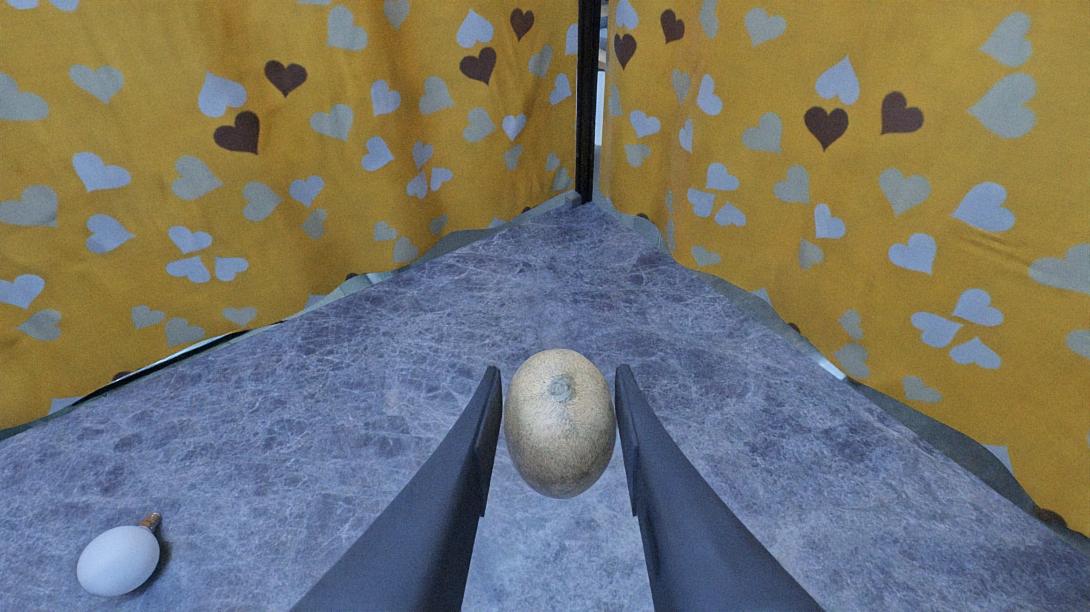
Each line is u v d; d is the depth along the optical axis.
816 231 0.546
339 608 0.088
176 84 0.462
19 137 0.437
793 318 0.617
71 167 0.469
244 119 0.510
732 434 0.526
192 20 0.444
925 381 0.517
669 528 0.105
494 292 0.680
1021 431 0.473
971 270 0.438
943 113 0.403
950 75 0.391
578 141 0.751
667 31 0.606
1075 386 0.423
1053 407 0.442
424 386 0.577
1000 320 0.443
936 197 0.428
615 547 0.451
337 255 0.674
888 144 0.448
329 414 0.554
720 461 0.505
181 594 0.434
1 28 0.396
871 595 0.420
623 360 0.596
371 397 0.569
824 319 0.577
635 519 0.468
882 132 0.449
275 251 0.601
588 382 0.171
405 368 0.596
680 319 0.638
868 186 0.478
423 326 0.641
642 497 0.128
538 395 0.167
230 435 0.539
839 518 0.464
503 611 0.419
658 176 0.725
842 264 0.532
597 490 0.488
